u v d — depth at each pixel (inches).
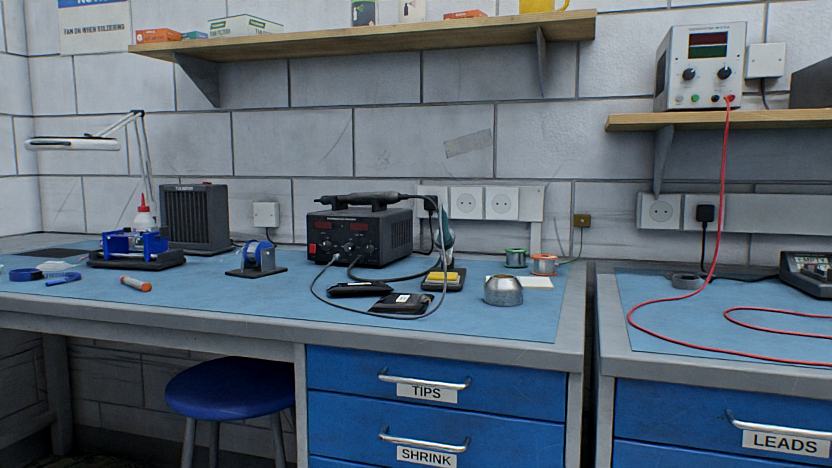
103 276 47.42
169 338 38.23
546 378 30.08
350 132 61.72
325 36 51.98
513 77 55.75
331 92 61.82
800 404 26.54
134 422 76.40
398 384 32.76
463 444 30.93
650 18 51.43
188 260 54.91
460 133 58.04
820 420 26.37
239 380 49.20
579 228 55.60
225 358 54.66
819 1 47.42
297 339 33.79
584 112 54.14
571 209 55.87
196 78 62.11
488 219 56.54
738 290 42.00
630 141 53.21
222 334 35.46
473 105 57.28
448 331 32.09
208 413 43.62
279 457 46.53
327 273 48.53
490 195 56.13
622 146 53.48
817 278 39.94
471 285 43.81
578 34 50.73
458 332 31.90
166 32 57.97
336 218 50.95
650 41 51.66
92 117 72.24
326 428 34.63
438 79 58.05
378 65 59.82
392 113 59.99
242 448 71.42
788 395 26.14
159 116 69.09
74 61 72.02
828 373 25.92
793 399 26.60
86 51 71.08
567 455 30.24
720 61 40.72
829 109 38.23
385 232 50.38
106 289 42.65
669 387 28.23
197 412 43.81
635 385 28.72
